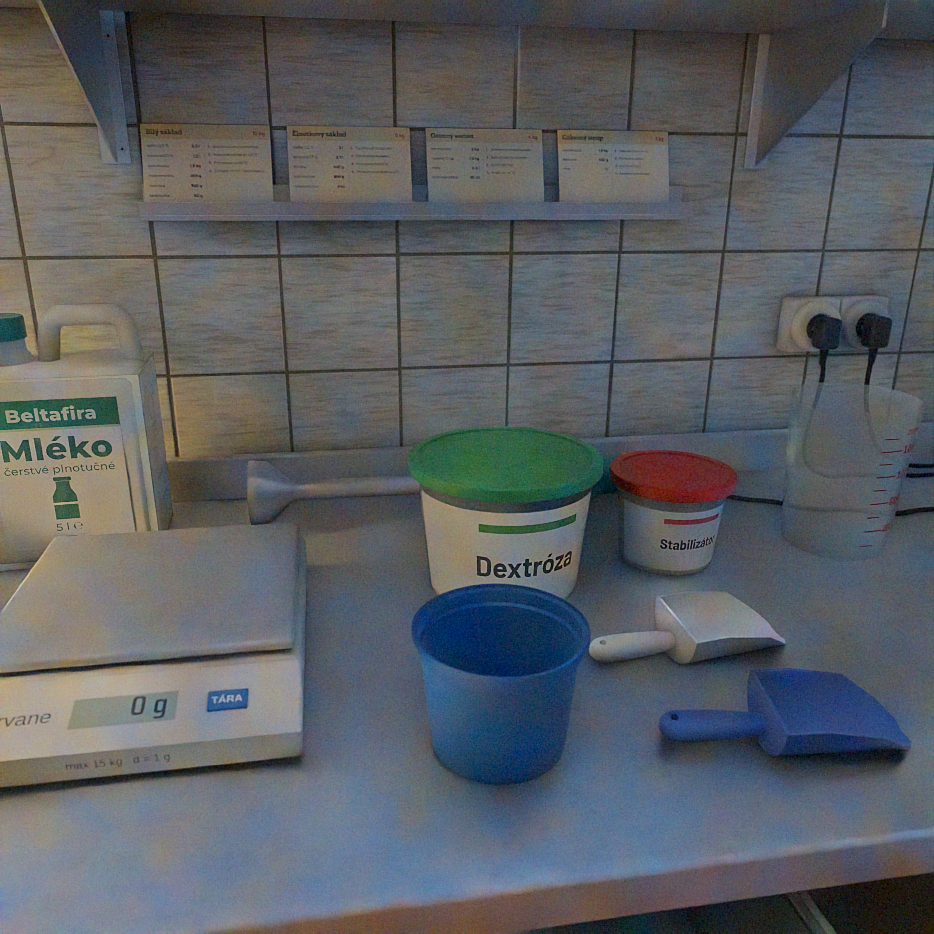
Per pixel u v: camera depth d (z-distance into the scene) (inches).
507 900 20.07
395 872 20.40
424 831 21.68
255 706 24.30
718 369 46.38
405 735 25.37
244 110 38.01
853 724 25.71
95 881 20.09
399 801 22.71
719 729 24.32
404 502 43.31
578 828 21.81
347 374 42.96
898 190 44.59
